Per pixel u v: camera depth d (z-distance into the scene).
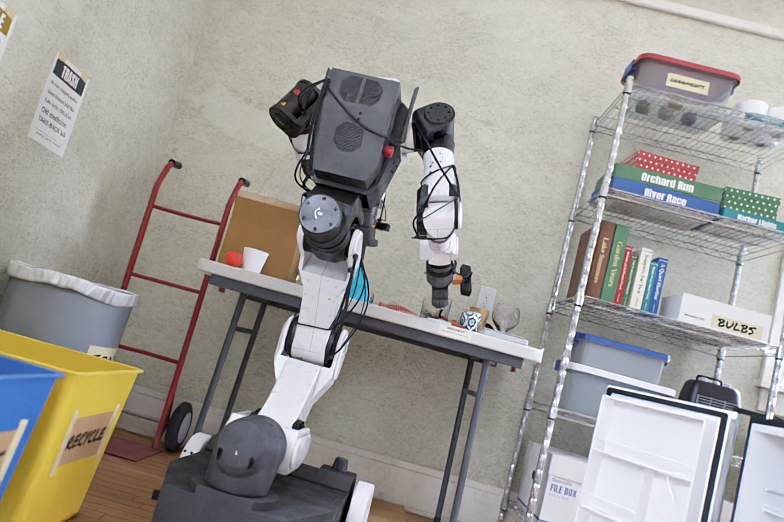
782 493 1.633
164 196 2.968
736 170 2.945
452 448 2.678
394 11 3.074
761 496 1.639
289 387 1.922
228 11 3.086
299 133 2.040
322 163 1.830
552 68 3.024
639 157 2.535
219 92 3.032
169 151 2.997
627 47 3.032
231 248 2.414
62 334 1.866
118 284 2.894
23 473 1.368
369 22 3.068
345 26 3.067
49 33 1.974
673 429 1.784
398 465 2.778
